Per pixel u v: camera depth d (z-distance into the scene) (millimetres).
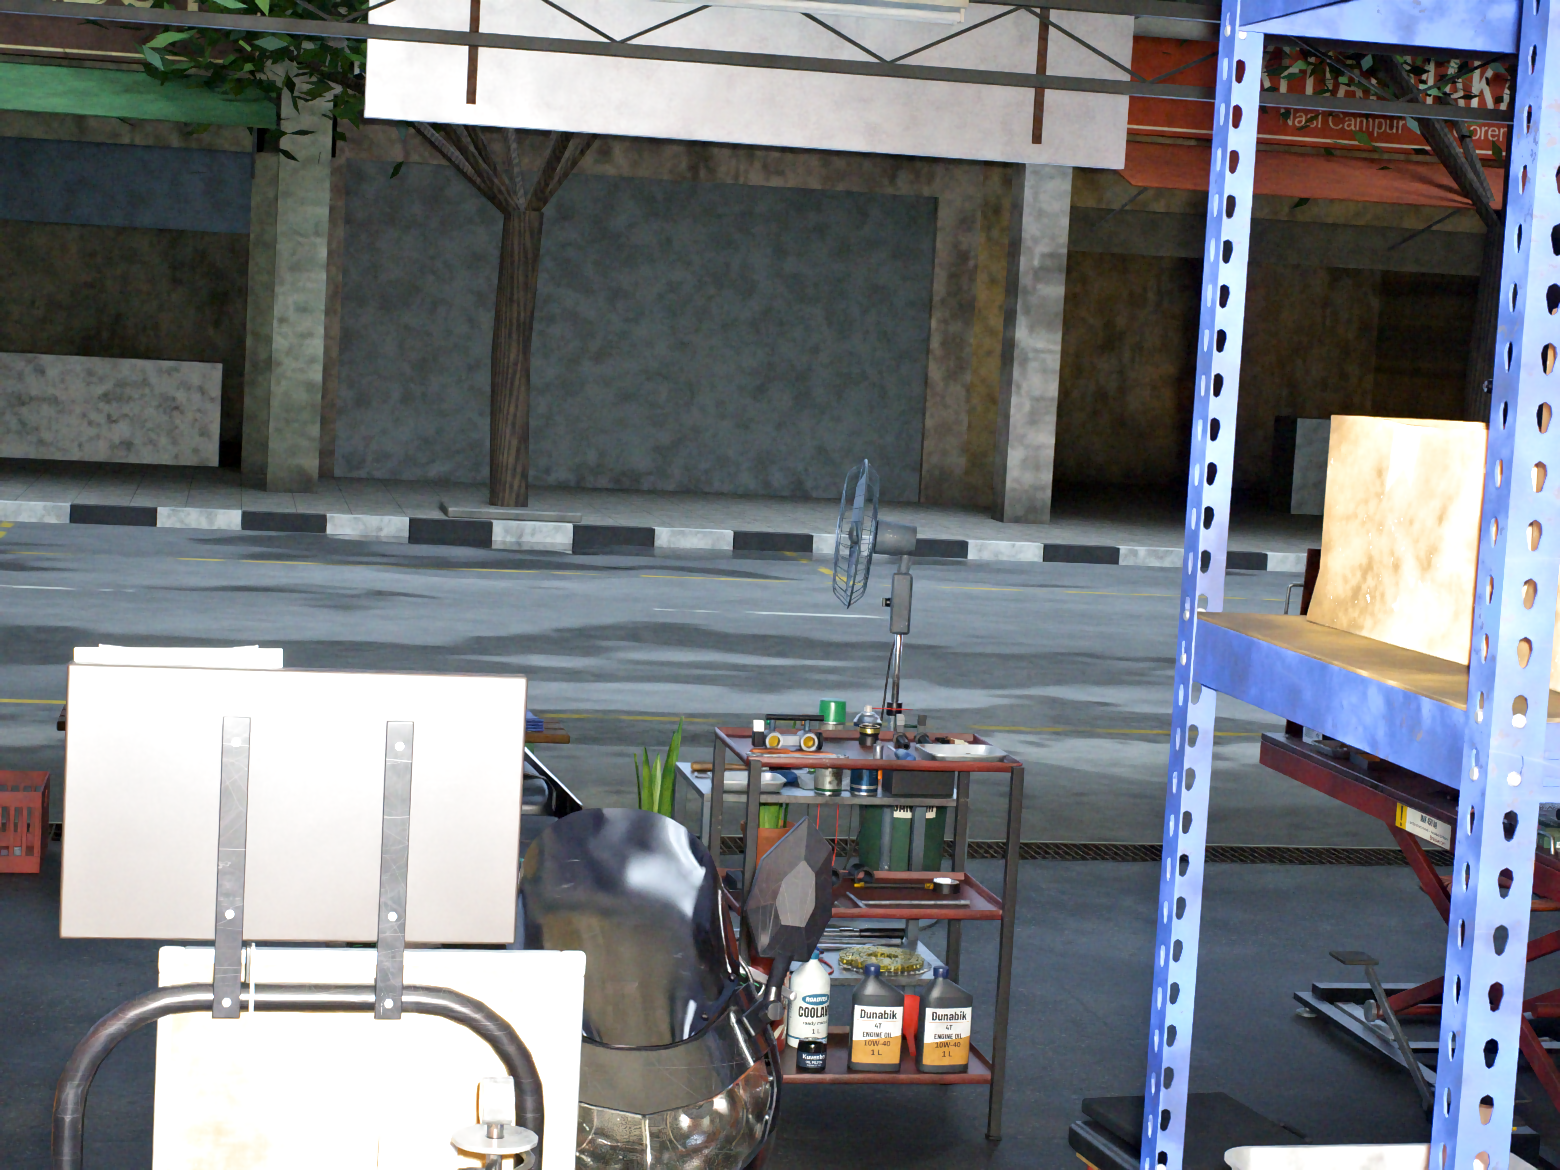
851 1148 5826
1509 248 1789
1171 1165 2437
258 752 2244
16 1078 5990
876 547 7959
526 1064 2289
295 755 2250
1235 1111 4792
